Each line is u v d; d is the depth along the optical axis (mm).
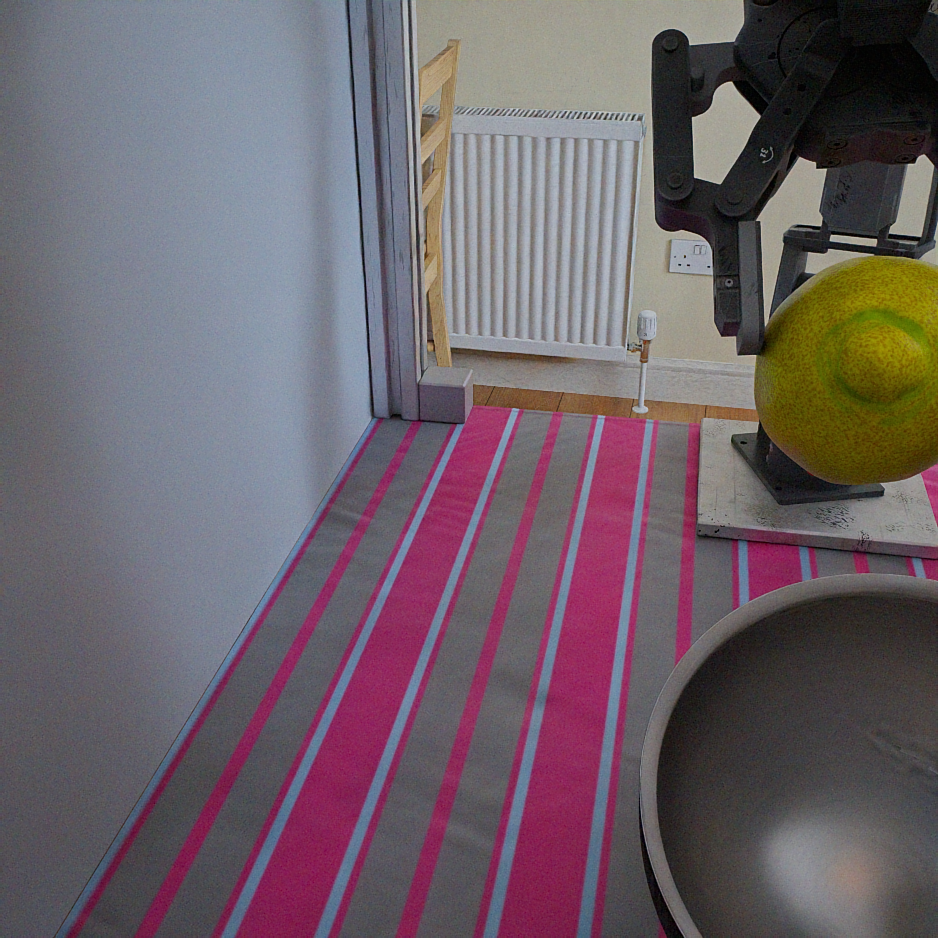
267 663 643
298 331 720
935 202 717
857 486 780
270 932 483
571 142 2506
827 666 491
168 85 513
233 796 553
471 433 894
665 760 447
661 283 2752
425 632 667
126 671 526
